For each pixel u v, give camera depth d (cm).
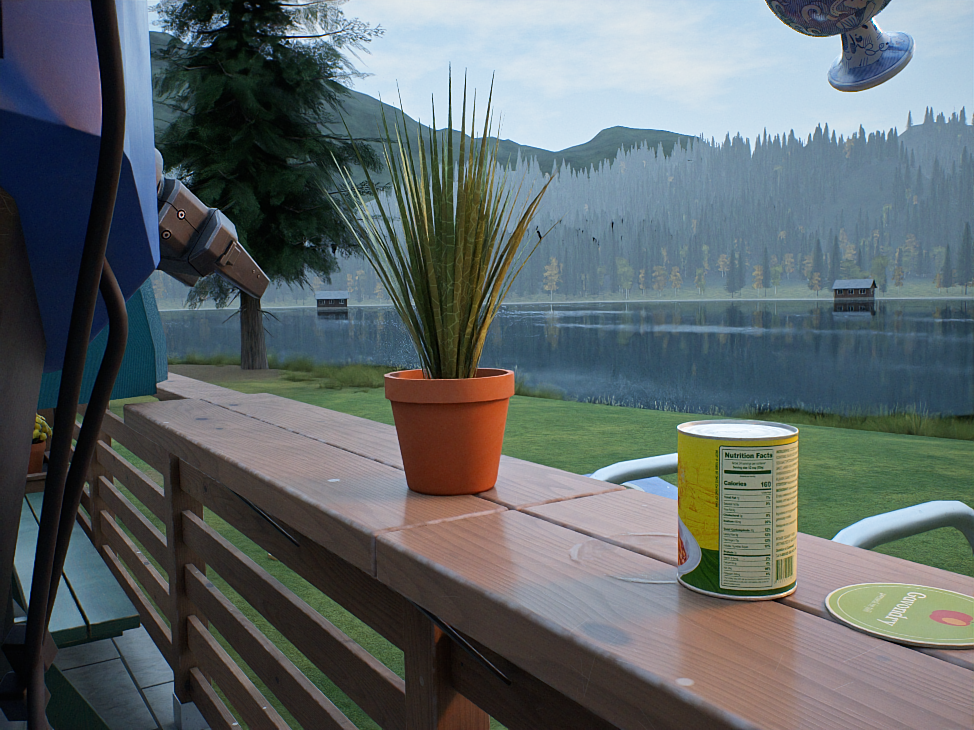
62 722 242.2
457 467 82.1
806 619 50.2
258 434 122.8
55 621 220.6
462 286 81.1
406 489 86.0
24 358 19.6
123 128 16.3
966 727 37.6
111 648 312.0
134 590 317.5
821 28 42.9
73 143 16.5
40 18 15.8
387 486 87.6
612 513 75.2
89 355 159.1
